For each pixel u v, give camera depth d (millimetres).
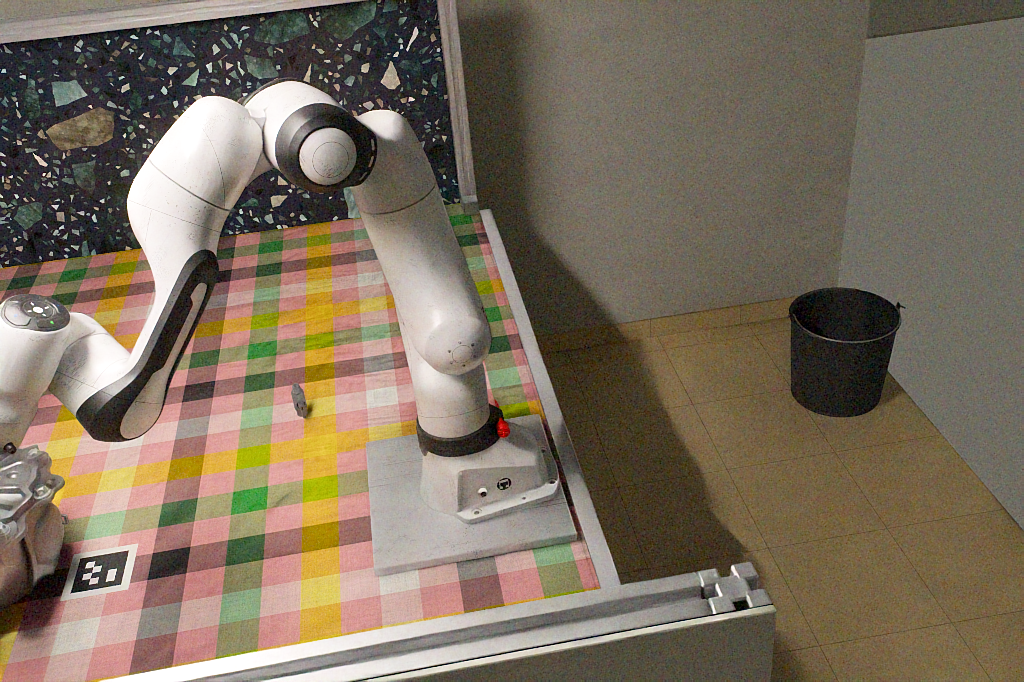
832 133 2984
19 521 1407
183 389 1951
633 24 2720
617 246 3077
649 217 3040
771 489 2627
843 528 2491
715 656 674
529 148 2864
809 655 2185
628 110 2848
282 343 2062
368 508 1622
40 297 1159
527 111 2805
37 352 1124
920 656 2162
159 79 2278
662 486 2670
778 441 2785
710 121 2904
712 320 3268
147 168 1171
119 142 2339
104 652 1419
